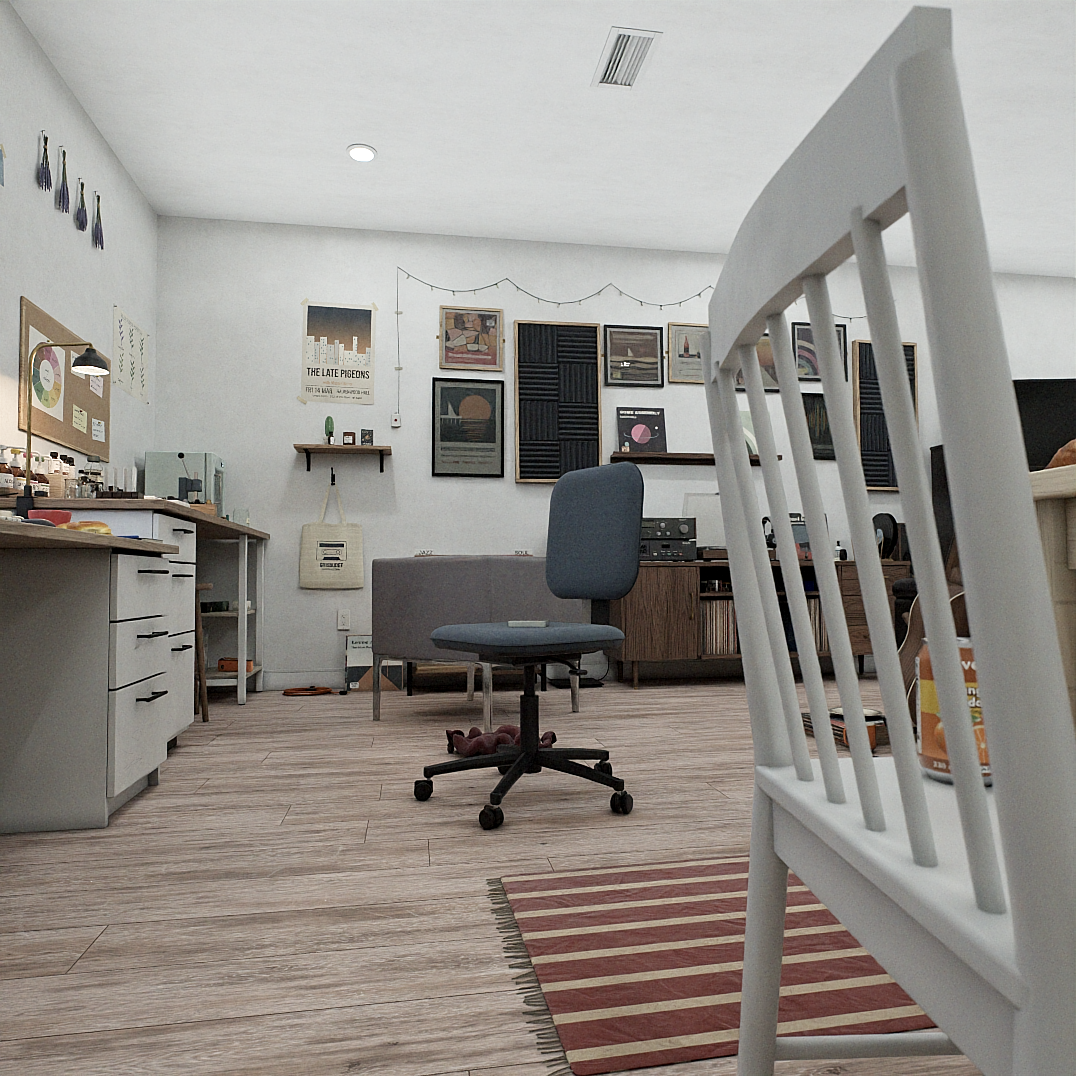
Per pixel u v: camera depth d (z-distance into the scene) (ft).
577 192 13.662
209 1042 3.385
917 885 1.367
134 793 7.309
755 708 2.251
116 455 12.365
